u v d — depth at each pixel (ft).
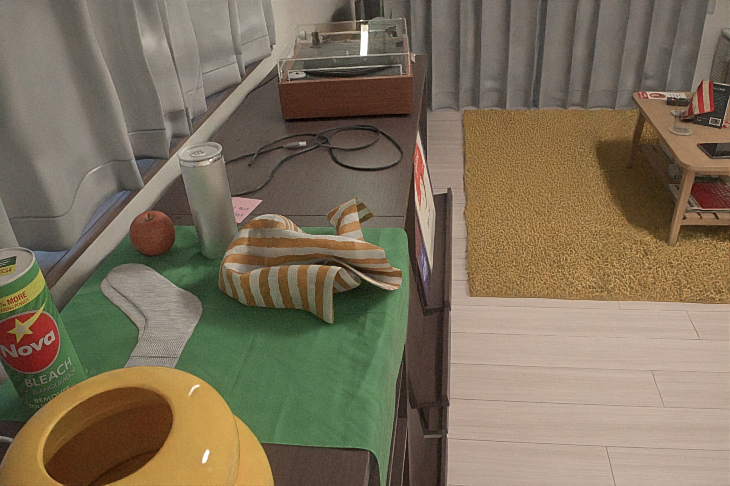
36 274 1.772
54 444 1.332
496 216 8.471
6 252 1.827
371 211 3.072
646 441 5.200
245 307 2.462
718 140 7.396
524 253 7.768
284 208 3.160
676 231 7.487
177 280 2.657
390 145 3.767
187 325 2.363
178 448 1.128
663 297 6.779
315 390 2.049
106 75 2.903
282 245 2.362
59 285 2.778
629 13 10.747
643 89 11.610
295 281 2.300
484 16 11.199
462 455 5.226
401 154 3.605
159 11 3.471
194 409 1.213
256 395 2.045
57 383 1.902
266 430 1.913
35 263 1.777
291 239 2.333
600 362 6.058
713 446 5.094
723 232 7.761
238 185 3.426
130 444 1.550
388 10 11.434
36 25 2.671
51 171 2.607
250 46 5.205
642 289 6.896
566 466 5.051
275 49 6.154
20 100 2.410
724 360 5.946
